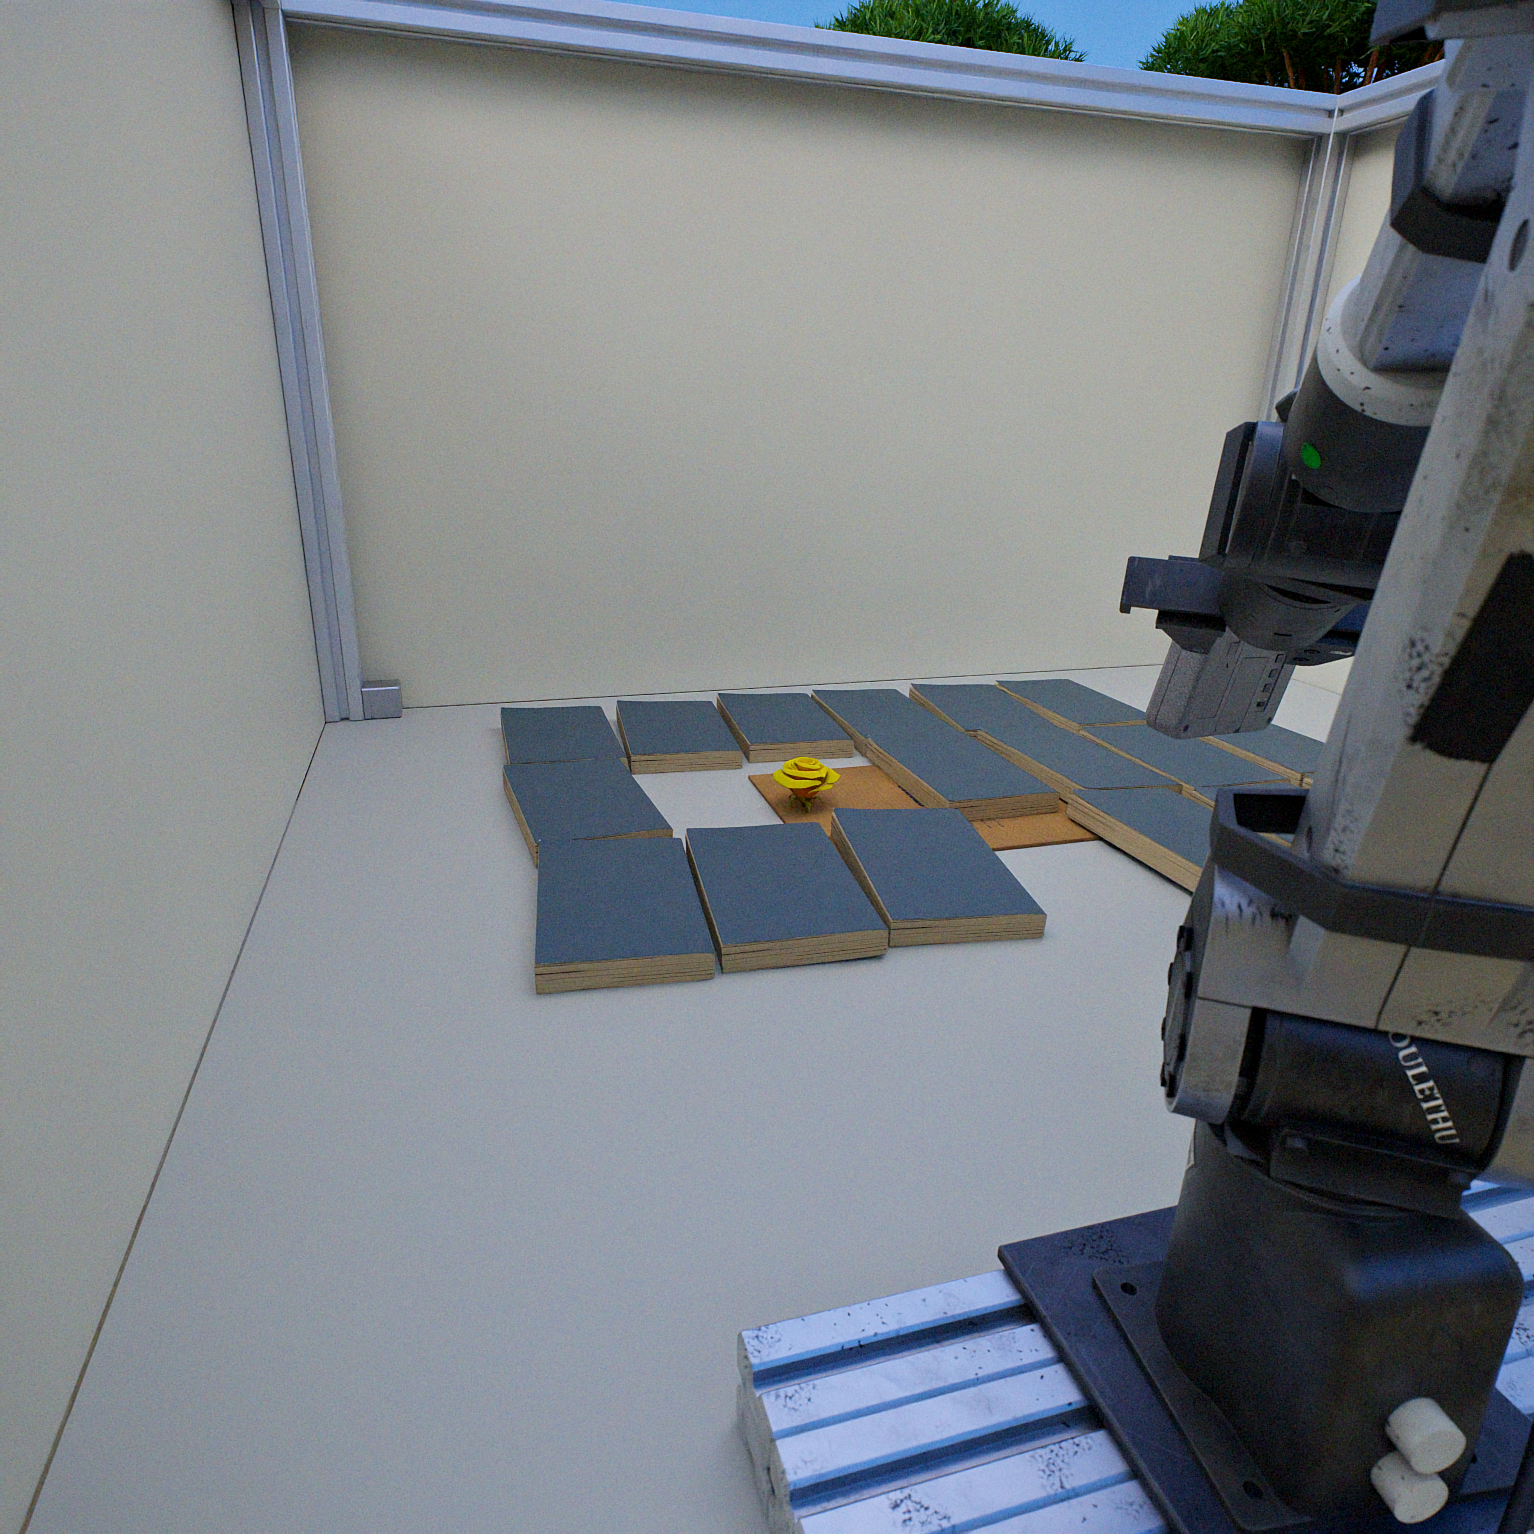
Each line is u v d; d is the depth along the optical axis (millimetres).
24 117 410
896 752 980
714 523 1201
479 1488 335
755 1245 434
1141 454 1331
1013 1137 502
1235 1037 275
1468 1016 253
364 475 1078
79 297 456
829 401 1192
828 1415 319
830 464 1217
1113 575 1379
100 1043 413
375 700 1120
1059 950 676
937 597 1315
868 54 1053
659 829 804
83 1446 346
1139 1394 322
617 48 982
